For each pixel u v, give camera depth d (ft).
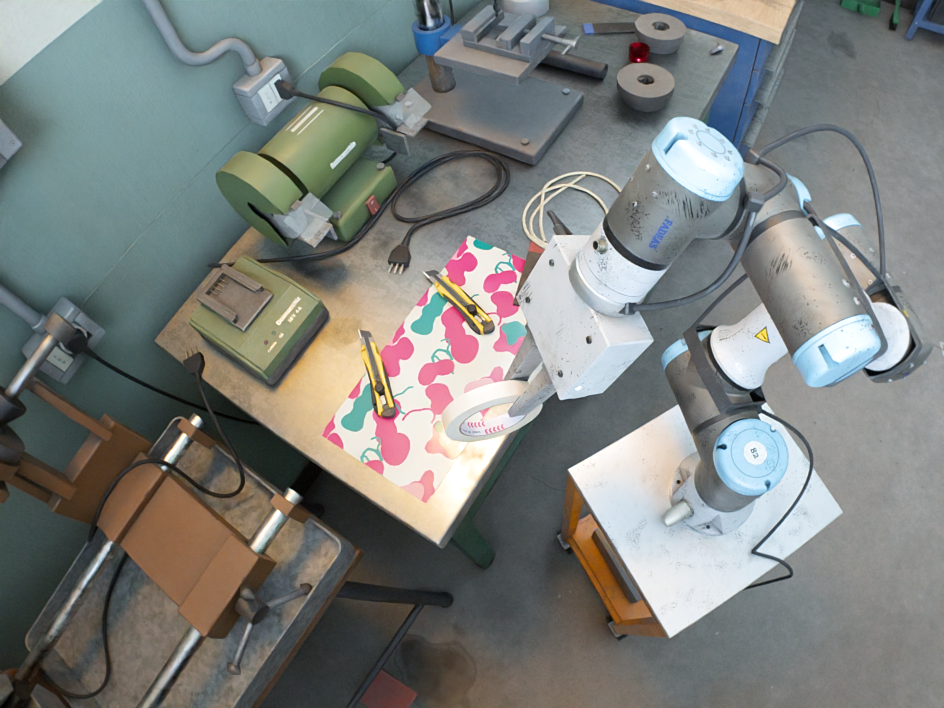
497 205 3.141
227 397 2.815
